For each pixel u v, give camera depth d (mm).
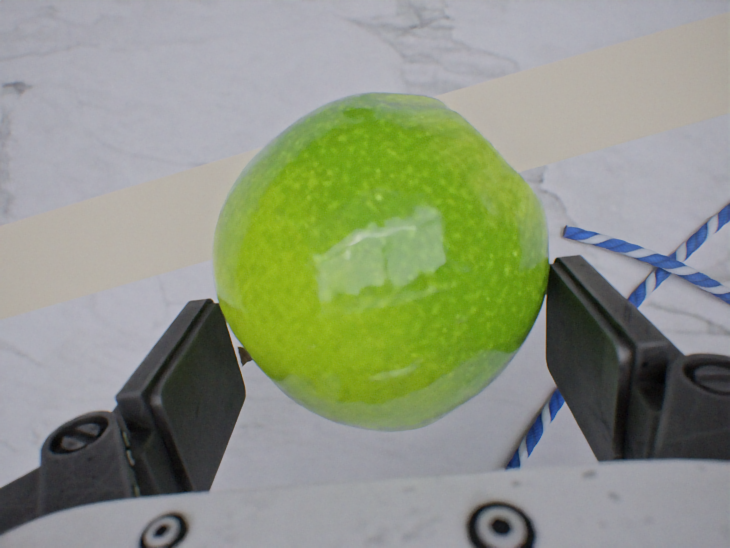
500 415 160
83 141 173
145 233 170
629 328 80
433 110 97
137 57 172
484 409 161
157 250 169
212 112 170
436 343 88
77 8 175
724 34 159
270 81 169
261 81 169
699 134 159
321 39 168
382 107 96
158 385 88
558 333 109
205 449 102
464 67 165
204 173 169
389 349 87
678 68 160
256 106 169
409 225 83
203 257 168
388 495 51
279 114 168
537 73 163
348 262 84
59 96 174
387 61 167
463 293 86
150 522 51
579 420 101
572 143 161
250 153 168
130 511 55
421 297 84
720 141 158
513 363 160
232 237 98
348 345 87
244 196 99
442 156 88
